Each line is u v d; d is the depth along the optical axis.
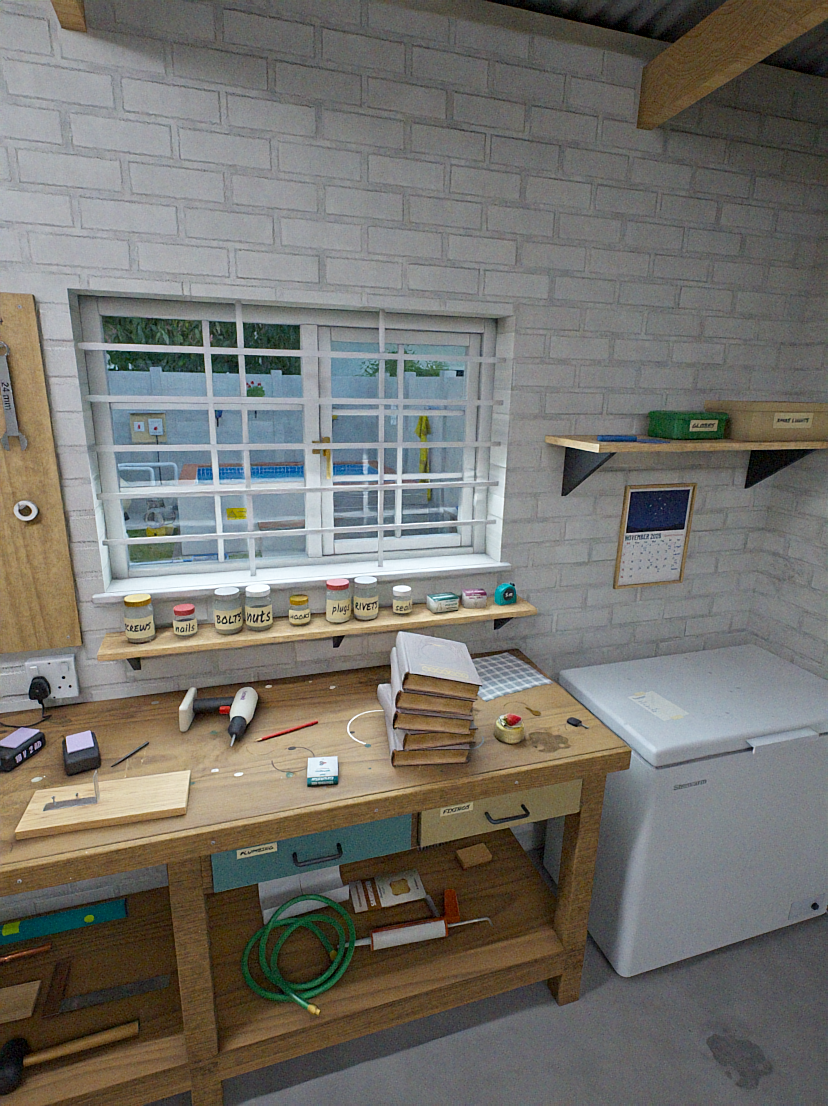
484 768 1.454
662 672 2.073
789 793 1.853
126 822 1.251
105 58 1.355
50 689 1.637
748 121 1.865
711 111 1.820
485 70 1.599
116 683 1.732
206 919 1.350
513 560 2.027
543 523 2.025
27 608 1.587
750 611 2.421
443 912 1.855
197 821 1.261
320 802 1.325
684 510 2.181
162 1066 1.426
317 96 1.498
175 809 1.271
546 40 1.626
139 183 1.435
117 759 1.460
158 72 1.390
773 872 1.937
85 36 1.334
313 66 1.479
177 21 1.376
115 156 1.407
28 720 1.617
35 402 1.470
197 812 1.287
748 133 1.876
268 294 1.583
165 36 1.377
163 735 1.562
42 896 1.835
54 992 1.577
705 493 2.200
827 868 2.024
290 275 1.587
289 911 1.808
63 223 1.411
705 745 1.676
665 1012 1.794
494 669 1.957
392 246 1.645
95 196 1.416
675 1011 1.798
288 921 1.797
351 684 1.844
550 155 1.710
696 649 2.394
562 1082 1.609
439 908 1.869
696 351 2.028
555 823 2.170
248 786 1.373
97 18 1.332
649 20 1.660
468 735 1.481
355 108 1.531
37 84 1.331
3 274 1.402
